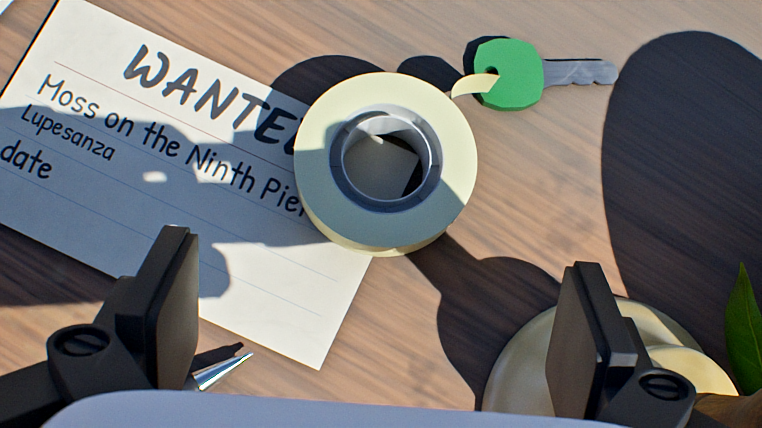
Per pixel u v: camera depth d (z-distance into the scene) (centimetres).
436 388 27.9
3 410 13.7
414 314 28.2
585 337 17.5
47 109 27.2
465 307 28.6
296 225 27.9
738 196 31.2
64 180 26.9
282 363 27.1
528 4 31.2
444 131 27.2
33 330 26.0
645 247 30.1
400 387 27.7
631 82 31.3
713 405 20.3
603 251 29.8
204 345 26.8
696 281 30.2
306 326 27.3
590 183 30.2
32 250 26.4
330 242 28.0
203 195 27.6
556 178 30.0
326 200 26.3
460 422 13.1
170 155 27.7
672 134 31.2
